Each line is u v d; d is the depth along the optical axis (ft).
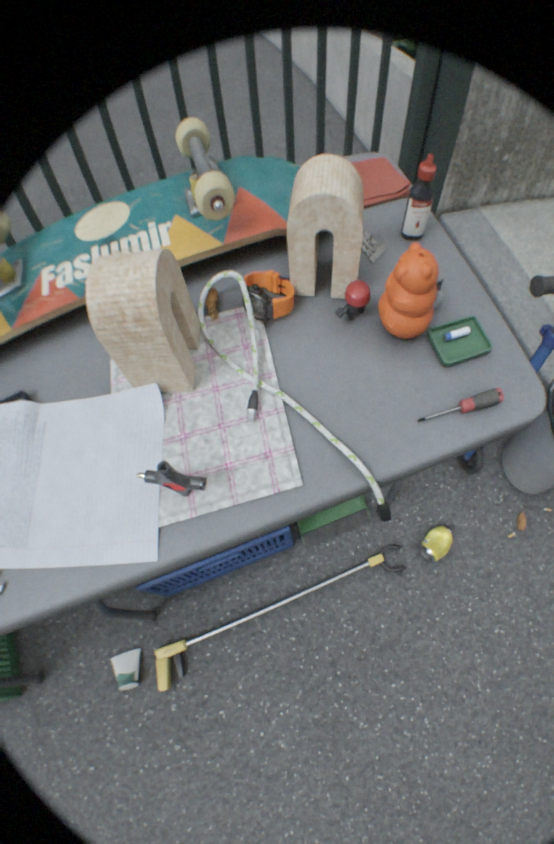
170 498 1.379
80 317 1.685
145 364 1.347
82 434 1.473
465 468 4.029
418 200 1.670
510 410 1.546
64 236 1.643
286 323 1.675
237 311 1.679
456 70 3.175
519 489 4.027
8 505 1.362
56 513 1.359
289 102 3.244
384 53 3.005
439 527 3.732
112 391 1.531
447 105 3.576
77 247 1.606
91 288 1.111
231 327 1.648
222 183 1.391
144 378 1.425
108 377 1.568
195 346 1.579
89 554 1.311
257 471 1.420
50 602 1.249
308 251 1.503
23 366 1.591
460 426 1.515
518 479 3.915
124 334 1.198
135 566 1.304
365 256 1.830
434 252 1.856
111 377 1.554
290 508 1.386
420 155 4.253
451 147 4.095
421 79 3.312
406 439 1.490
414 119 3.739
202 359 1.588
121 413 1.493
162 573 1.392
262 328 1.648
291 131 3.518
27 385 1.555
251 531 1.370
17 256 1.613
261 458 1.439
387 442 1.484
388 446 1.479
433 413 1.532
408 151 4.090
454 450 1.494
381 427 1.506
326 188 1.280
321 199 1.290
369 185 2.010
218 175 1.392
